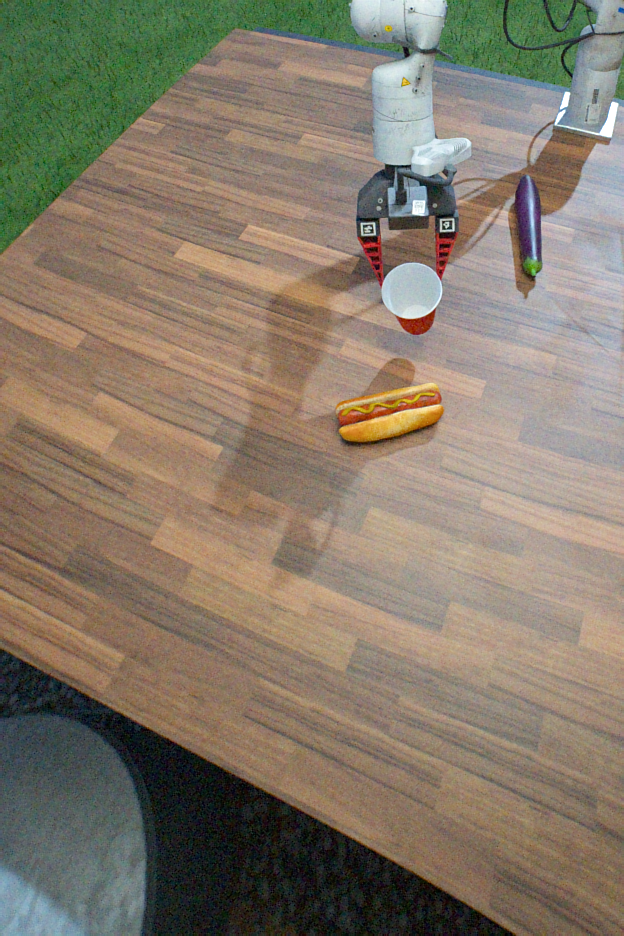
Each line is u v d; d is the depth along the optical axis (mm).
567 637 655
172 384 869
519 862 525
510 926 502
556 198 1156
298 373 892
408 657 638
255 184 1166
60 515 727
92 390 854
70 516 727
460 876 519
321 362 906
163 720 588
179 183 1164
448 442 824
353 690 614
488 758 575
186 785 890
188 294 983
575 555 720
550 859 527
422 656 639
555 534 739
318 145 1248
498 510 760
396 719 596
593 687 619
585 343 939
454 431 836
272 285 1002
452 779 563
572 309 983
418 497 770
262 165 1204
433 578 699
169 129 1278
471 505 764
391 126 689
